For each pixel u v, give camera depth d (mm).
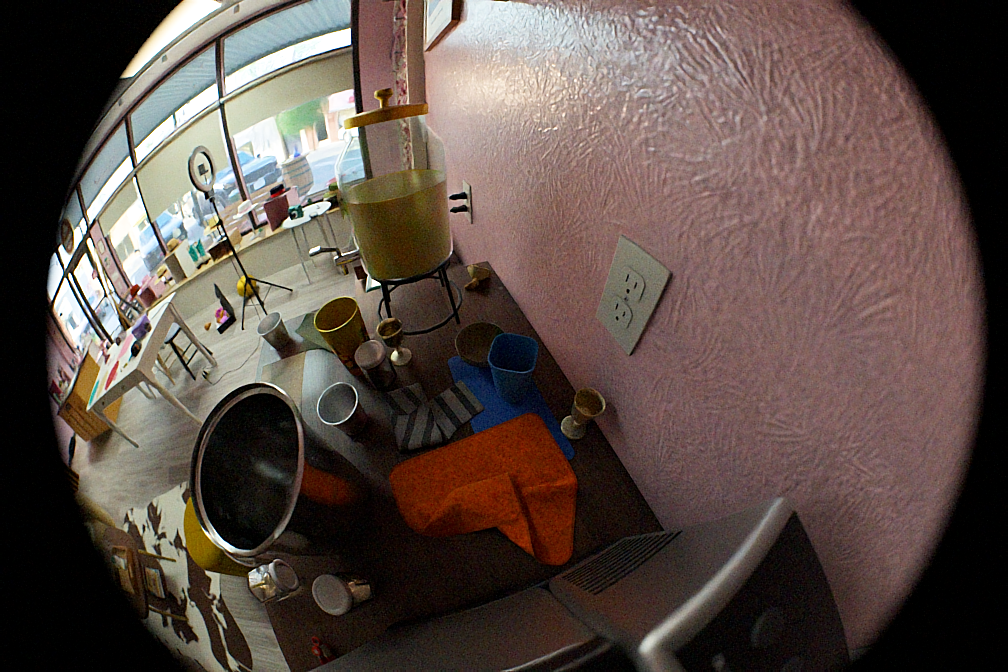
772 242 119
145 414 785
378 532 276
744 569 58
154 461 606
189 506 414
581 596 128
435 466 350
